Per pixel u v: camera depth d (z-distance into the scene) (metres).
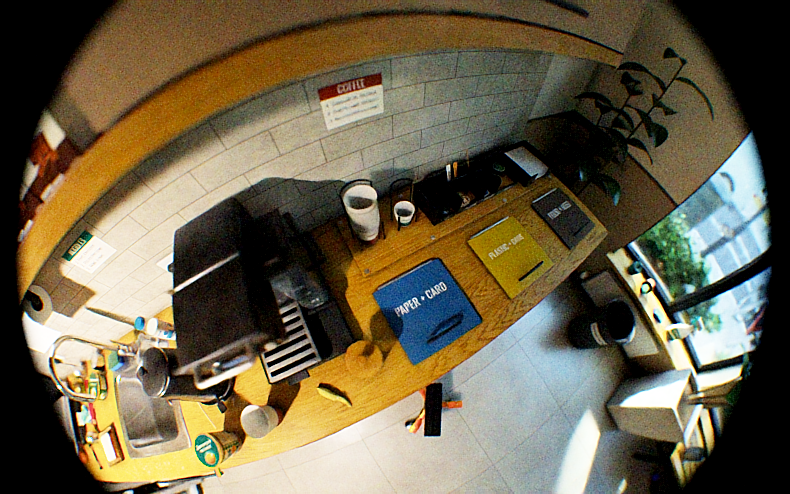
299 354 0.481
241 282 0.298
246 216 0.415
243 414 0.381
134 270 0.408
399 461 1.013
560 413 1.071
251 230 0.397
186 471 0.327
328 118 0.450
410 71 0.440
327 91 0.396
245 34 0.119
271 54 0.145
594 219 0.728
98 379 0.365
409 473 0.972
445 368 0.515
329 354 0.509
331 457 1.020
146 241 0.387
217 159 0.378
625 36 0.269
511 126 0.803
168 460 0.330
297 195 0.585
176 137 0.289
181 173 0.346
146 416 0.460
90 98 0.063
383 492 0.910
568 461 0.889
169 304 0.582
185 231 0.348
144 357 0.307
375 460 1.017
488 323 0.565
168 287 0.534
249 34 0.120
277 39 0.137
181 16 0.075
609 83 0.684
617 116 0.678
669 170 0.606
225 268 0.309
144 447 0.327
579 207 0.756
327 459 1.012
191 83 0.123
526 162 0.804
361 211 0.507
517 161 0.805
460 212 0.721
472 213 0.722
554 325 1.370
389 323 0.566
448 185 0.685
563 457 0.912
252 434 0.362
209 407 0.443
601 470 0.788
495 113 0.695
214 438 0.331
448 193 0.708
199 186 0.394
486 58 0.481
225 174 0.415
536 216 0.733
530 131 0.928
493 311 0.580
